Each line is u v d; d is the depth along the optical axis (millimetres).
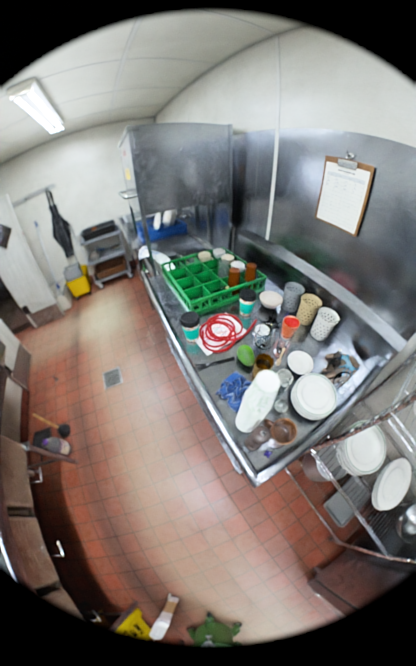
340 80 213
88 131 1383
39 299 1989
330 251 762
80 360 1834
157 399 1564
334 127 404
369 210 501
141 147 706
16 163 1093
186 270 1204
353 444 610
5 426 939
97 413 1444
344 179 511
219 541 786
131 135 630
